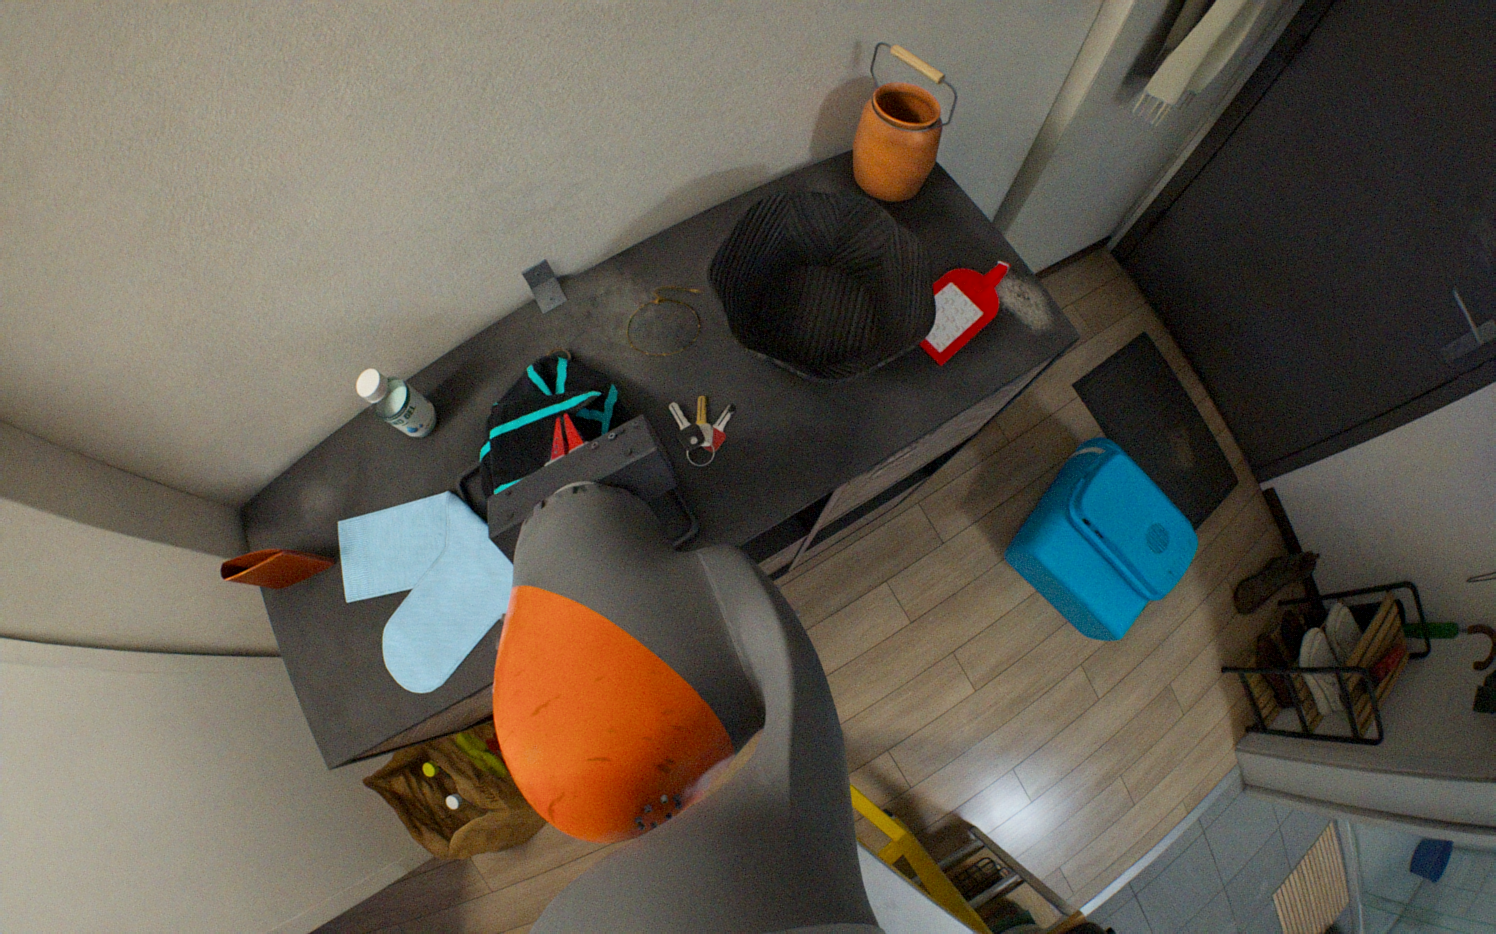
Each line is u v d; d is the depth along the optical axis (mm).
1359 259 878
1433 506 879
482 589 551
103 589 383
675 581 288
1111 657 1470
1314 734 1083
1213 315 1477
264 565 470
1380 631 956
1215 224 1290
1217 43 640
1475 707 535
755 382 602
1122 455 1261
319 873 761
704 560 307
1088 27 619
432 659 536
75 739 386
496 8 308
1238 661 1451
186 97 200
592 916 141
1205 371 1623
